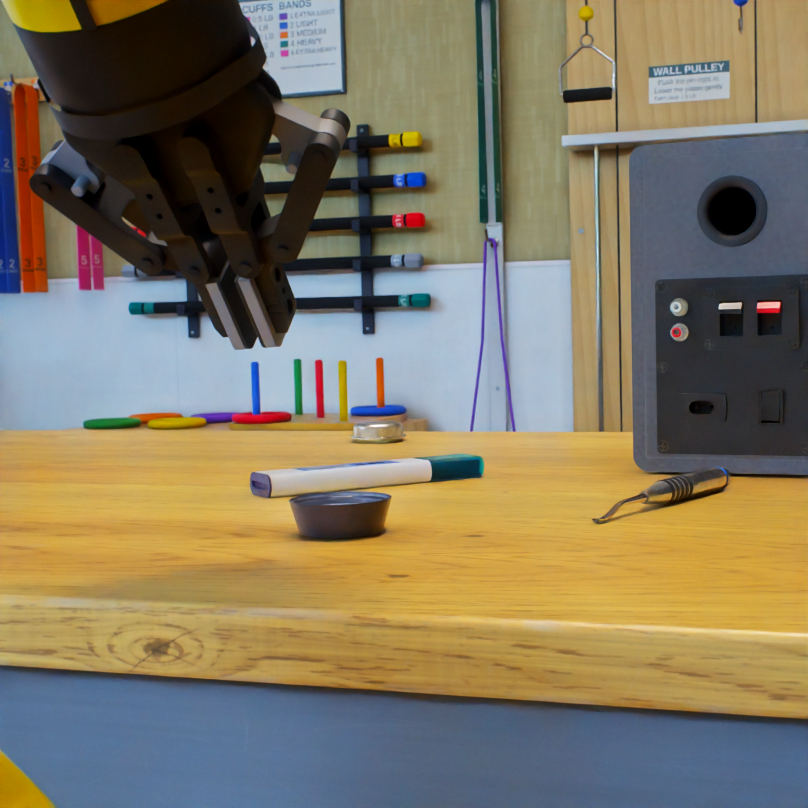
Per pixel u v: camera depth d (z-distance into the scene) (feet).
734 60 10.158
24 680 1.735
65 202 1.611
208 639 1.508
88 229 1.636
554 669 1.385
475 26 10.918
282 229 1.595
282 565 1.755
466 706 1.549
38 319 12.380
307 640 1.470
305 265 11.282
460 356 11.146
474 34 10.926
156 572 1.723
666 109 10.343
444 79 11.033
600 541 1.894
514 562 1.740
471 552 1.825
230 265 1.708
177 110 1.415
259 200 1.646
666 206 2.670
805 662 1.306
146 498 2.512
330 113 1.548
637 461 2.734
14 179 12.375
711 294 2.633
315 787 1.617
